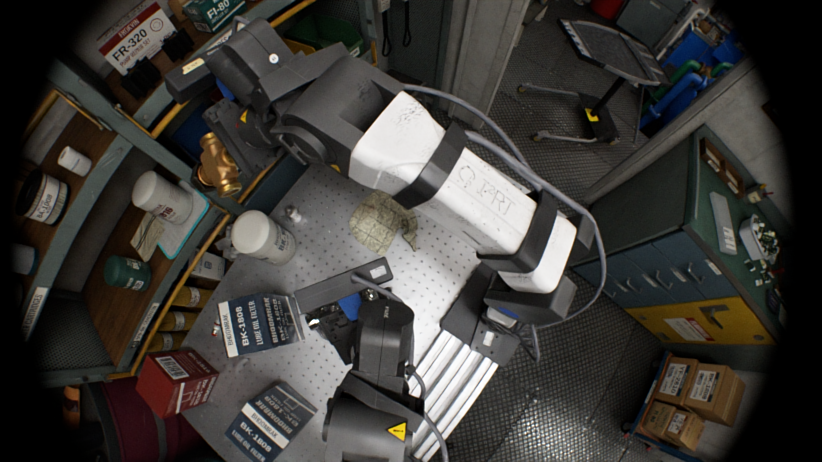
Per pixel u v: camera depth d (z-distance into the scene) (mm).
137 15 303
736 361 795
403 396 236
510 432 1234
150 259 632
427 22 1190
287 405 518
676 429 816
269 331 479
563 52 2085
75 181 312
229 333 472
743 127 530
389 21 1296
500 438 1226
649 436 1009
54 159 338
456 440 1232
